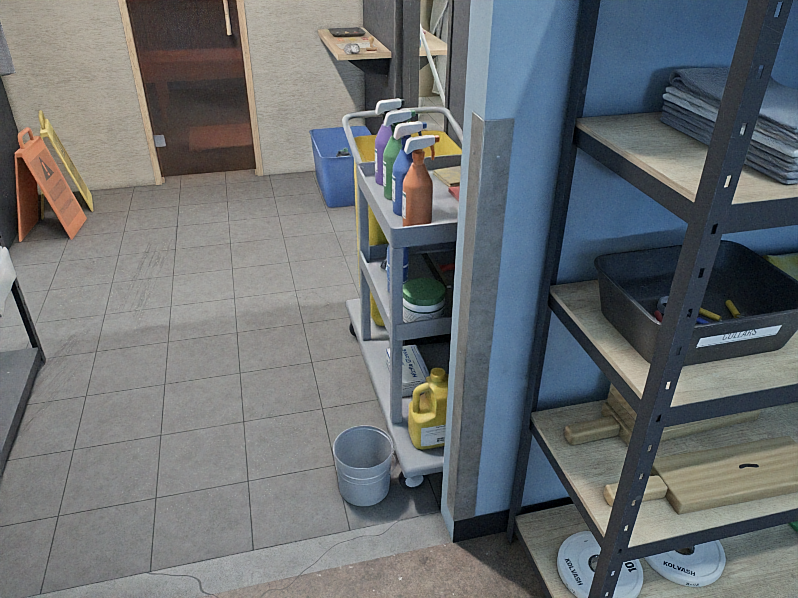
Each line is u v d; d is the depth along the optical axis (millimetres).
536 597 1855
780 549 1877
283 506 2123
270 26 4071
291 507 2119
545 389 1758
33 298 3186
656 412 1164
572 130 1307
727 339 1244
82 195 3965
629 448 1251
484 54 1262
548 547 1879
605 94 1343
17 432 2405
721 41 1345
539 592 1868
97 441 2367
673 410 1184
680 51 1334
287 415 2488
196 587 1878
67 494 2161
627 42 1295
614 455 1618
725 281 1488
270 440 2375
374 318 2675
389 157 2038
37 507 2115
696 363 1276
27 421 2454
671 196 1051
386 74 3724
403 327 2011
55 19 3768
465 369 1644
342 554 1973
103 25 3844
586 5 1199
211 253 3585
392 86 3657
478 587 1881
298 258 3541
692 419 1212
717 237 982
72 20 3792
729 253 1472
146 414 2490
